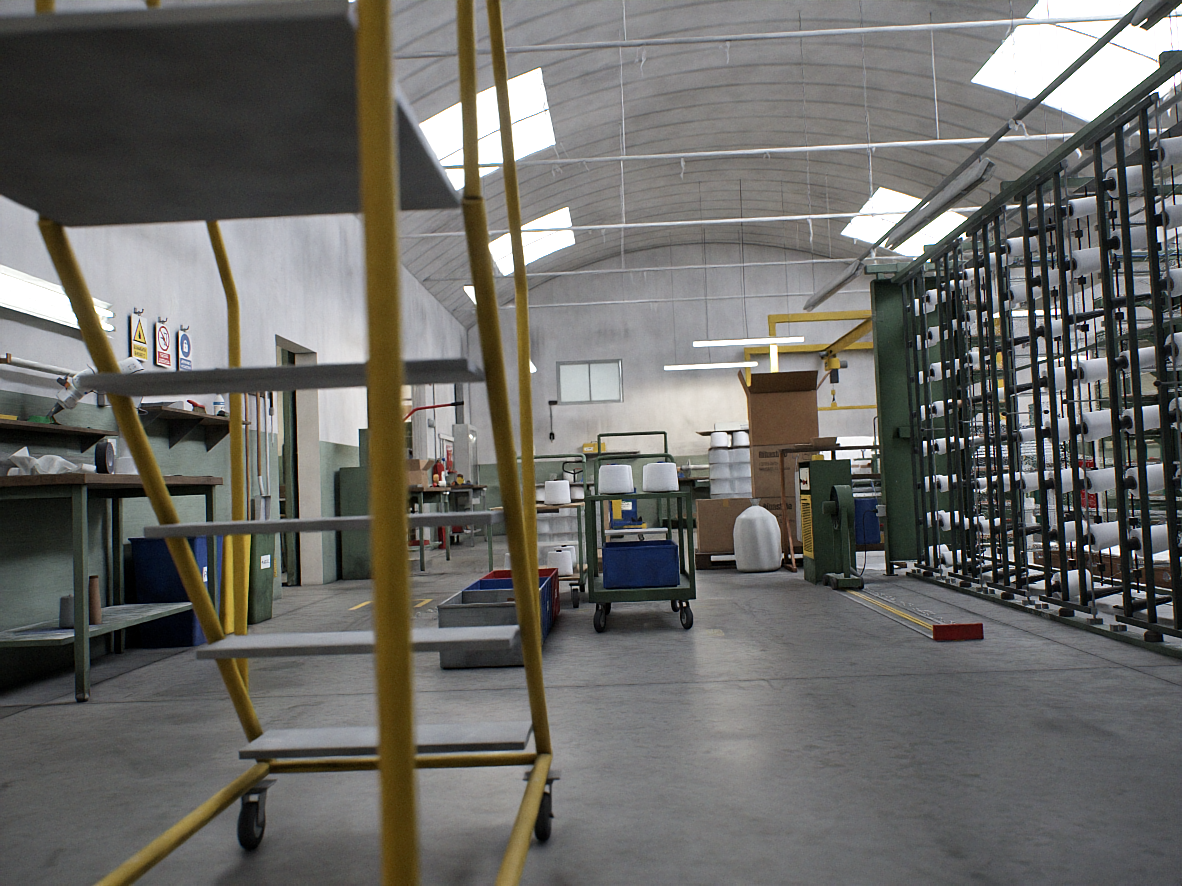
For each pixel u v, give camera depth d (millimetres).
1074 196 5569
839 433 18061
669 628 5362
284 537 11745
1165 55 3877
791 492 9121
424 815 2384
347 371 1527
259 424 7435
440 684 4034
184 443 6298
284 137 1186
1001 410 7964
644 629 5363
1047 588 5207
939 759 2677
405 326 13045
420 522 1713
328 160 1272
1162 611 5243
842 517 6868
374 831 2284
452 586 8367
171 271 6217
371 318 877
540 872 1997
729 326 18220
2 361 4197
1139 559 6180
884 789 2439
